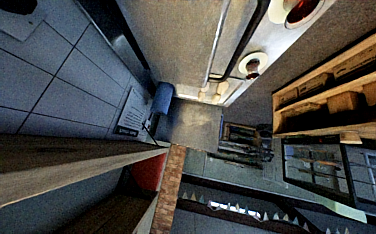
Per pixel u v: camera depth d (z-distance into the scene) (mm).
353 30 805
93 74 300
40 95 207
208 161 3985
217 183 3713
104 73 333
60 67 228
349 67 901
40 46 195
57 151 138
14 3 144
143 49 274
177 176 1674
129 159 226
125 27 239
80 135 296
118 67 383
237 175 3847
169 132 799
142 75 528
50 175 97
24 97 189
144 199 503
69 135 270
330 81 1058
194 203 2603
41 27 192
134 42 273
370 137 824
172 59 288
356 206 721
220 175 3848
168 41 238
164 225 1497
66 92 247
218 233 2162
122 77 411
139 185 565
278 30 276
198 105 863
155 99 589
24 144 141
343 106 904
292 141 1256
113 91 381
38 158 105
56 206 278
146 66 366
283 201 3312
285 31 275
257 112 2579
